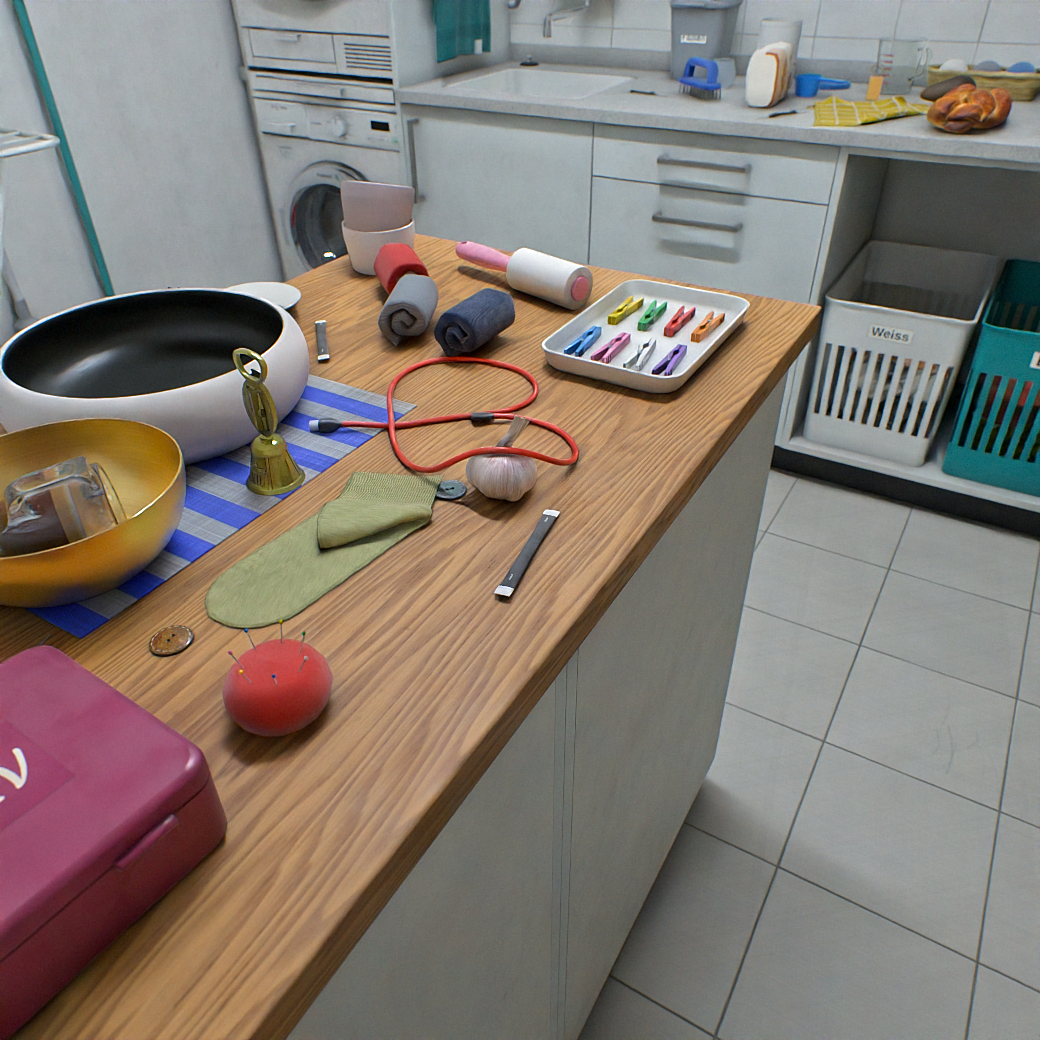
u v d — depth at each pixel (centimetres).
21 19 208.2
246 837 44.2
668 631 90.9
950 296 234.8
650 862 123.6
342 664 54.2
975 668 175.5
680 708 109.4
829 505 223.8
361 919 42.4
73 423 66.4
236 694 48.2
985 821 146.3
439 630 56.6
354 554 63.2
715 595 107.6
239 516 67.6
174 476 65.4
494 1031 77.1
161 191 259.1
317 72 258.3
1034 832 144.6
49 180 229.5
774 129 186.8
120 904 39.0
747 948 129.2
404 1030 57.5
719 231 206.6
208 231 277.9
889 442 215.0
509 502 68.9
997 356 191.1
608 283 109.2
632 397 83.5
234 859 43.2
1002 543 209.5
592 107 206.3
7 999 35.4
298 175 268.7
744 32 235.5
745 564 119.9
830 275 207.4
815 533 213.9
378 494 69.7
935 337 195.7
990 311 199.7
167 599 59.7
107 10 230.1
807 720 164.7
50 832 37.6
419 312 91.5
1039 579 198.2
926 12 212.8
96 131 236.7
